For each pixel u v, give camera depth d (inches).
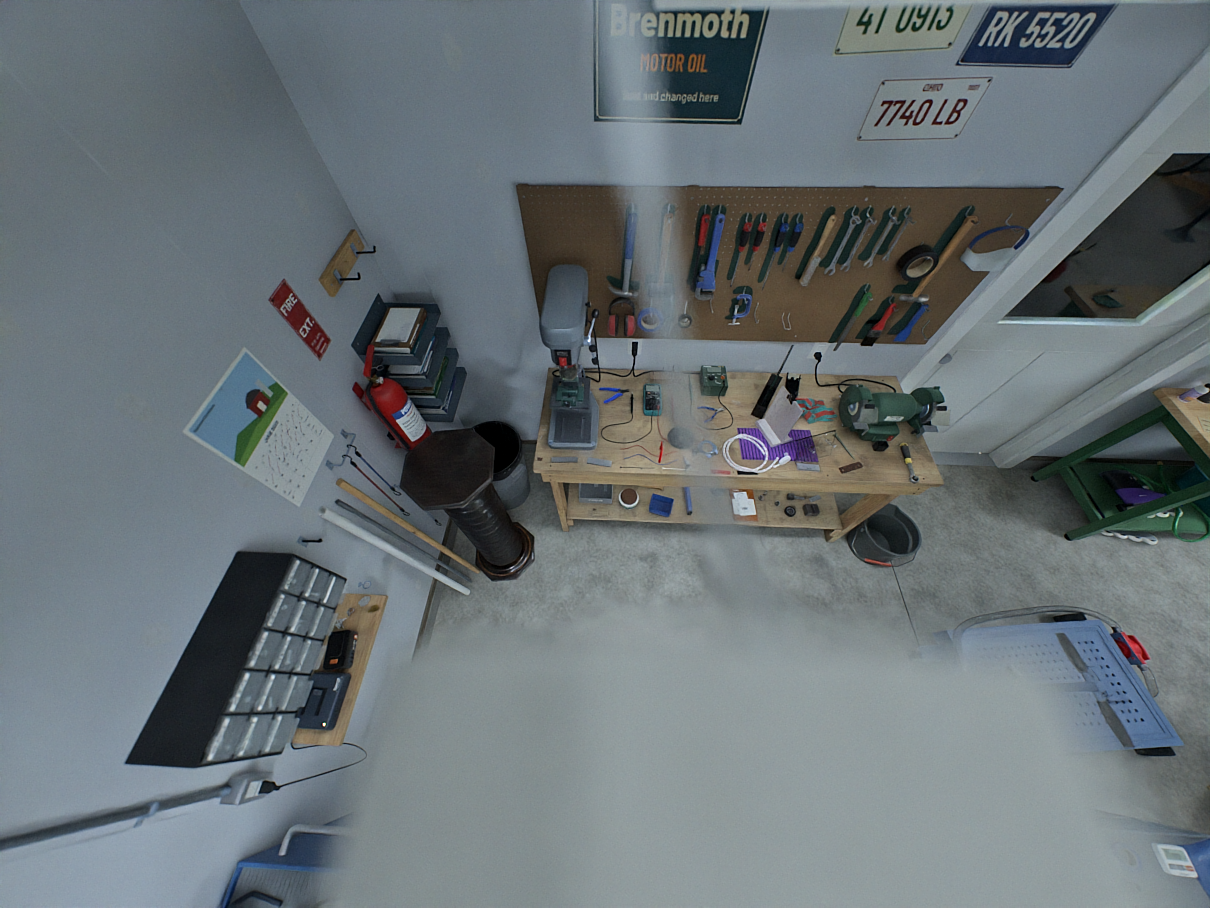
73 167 29.92
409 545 74.26
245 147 43.29
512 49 44.17
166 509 36.77
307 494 53.49
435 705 3.25
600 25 42.21
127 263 33.32
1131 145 48.41
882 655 2.07
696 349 79.93
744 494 97.88
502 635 90.52
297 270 50.67
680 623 91.24
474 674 3.02
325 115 50.09
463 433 67.05
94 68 30.94
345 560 61.52
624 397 80.55
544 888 2.30
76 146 30.05
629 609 92.97
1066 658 80.31
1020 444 104.44
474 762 2.67
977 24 40.99
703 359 82.14
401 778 3.19
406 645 80.83
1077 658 59.07
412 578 82.35
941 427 103.67
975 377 87.84
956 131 48.37
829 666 2.04
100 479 32.02
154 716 35.89
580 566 98.34
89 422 31.24
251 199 44.15
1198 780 75.74
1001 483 108.21
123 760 34.20
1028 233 55.18
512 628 91.25
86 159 30.62
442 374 75.80
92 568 31.71
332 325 57.12
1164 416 83.36
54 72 28.78
